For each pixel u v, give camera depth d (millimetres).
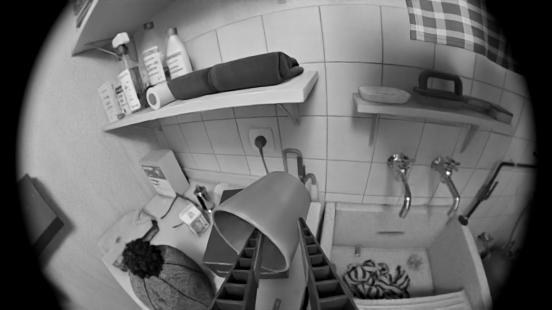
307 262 99
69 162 336
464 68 238
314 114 473
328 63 380
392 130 420
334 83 405
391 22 266
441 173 374
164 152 650
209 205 608
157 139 763
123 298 458
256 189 182
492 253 436
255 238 131
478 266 237
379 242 652
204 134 643
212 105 259
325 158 545
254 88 256
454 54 235
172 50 372
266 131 542
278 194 178
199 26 396
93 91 400
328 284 78
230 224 215
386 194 548
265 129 540
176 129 678
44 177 233
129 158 611
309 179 615
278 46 389
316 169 581
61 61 232
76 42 224
